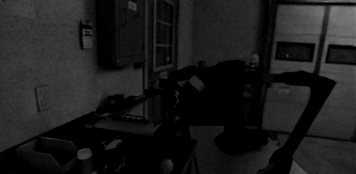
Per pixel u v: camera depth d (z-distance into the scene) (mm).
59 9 837
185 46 3009
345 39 2689
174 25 2406
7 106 673
